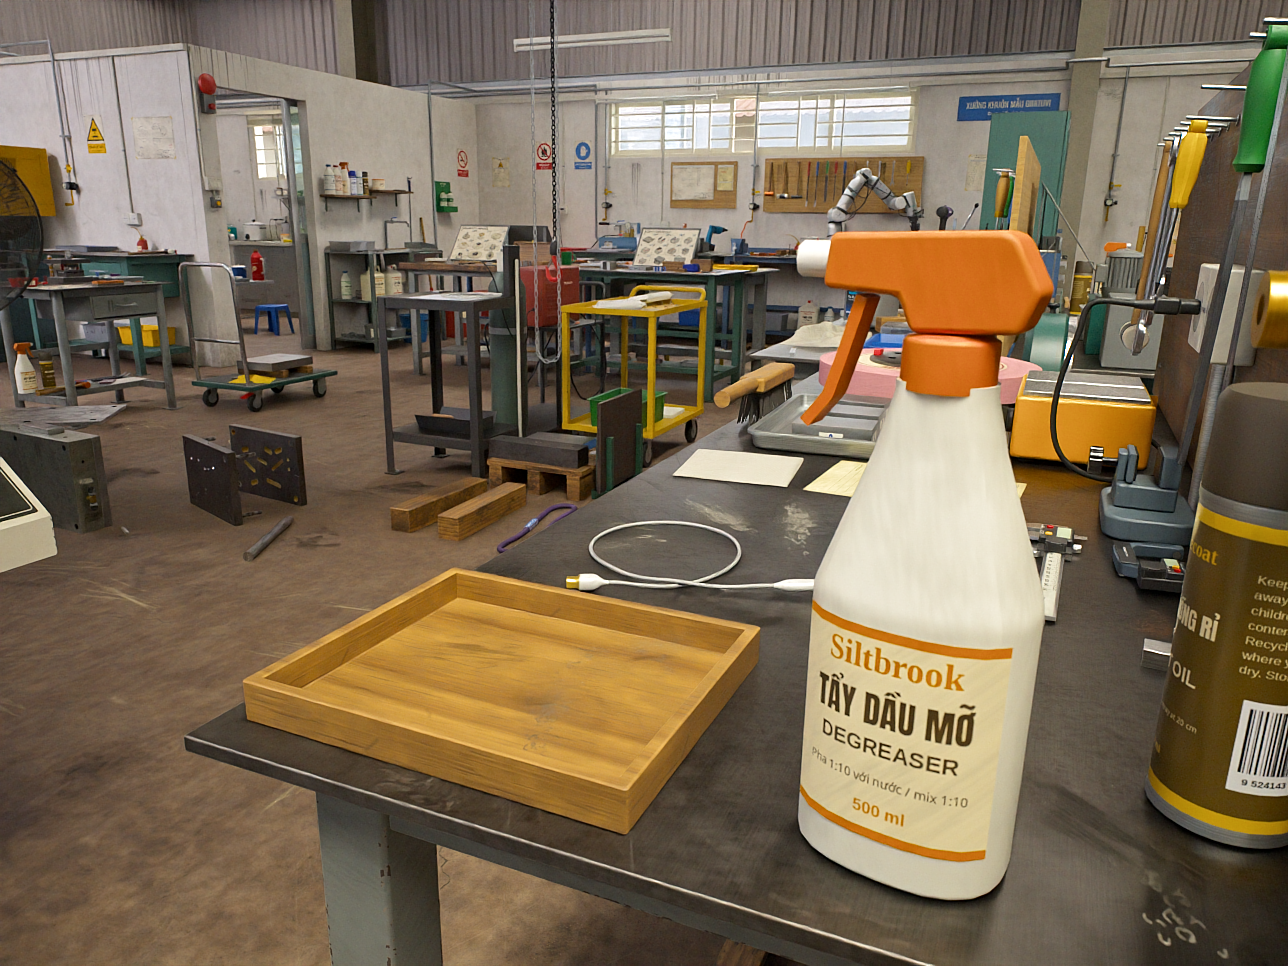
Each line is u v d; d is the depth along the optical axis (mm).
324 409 5686
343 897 552
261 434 3801
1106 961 363
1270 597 400
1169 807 449
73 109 7166
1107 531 862
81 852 1705
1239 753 420
